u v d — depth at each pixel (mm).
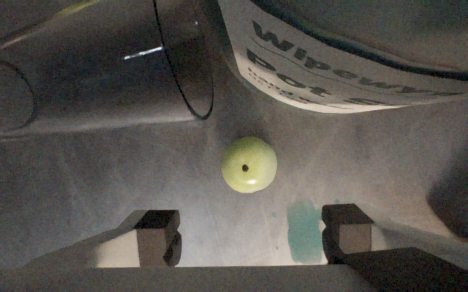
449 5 55
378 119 192
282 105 188
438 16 56
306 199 199
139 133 212
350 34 57
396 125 191
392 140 192
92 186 217
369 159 193
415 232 66
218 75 205
